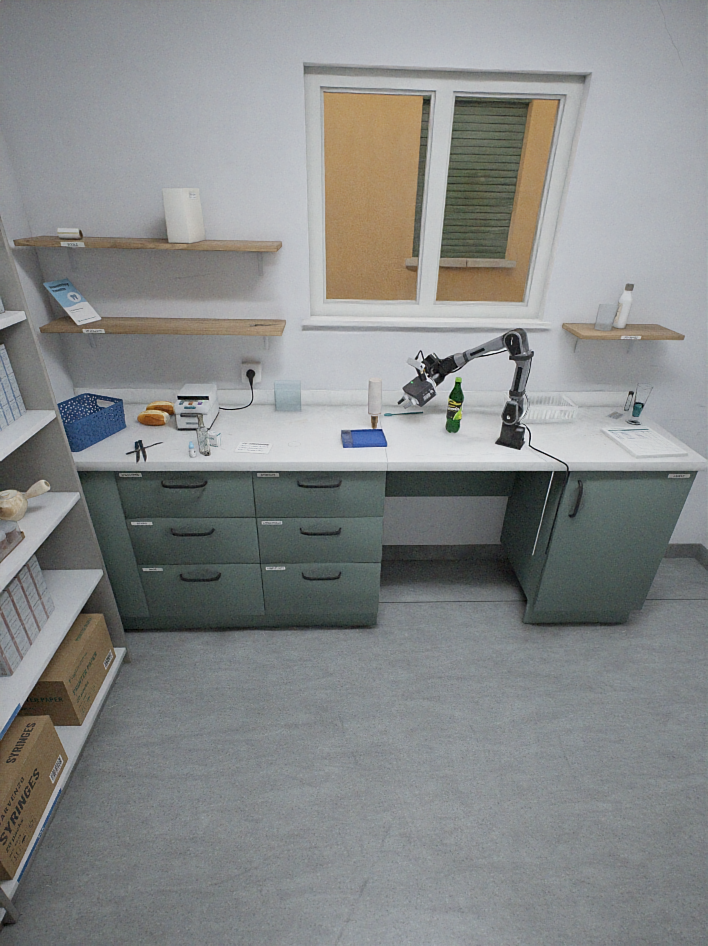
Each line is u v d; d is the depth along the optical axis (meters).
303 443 1.917
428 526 2.645
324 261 2.047
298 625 2.301
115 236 1.911
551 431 2.066
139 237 1.916
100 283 1.991
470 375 2.241
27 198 1.839
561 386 2.284
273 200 1.872
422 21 1.639
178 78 1.686
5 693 1.397
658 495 1.948
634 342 2.190
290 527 1.954
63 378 2.113
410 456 1.842
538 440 1.987
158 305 2.040
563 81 1.776
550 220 1.993
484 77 1.761
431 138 1.854
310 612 2.182
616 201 1.920
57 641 1.560
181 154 1.790
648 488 1.930
